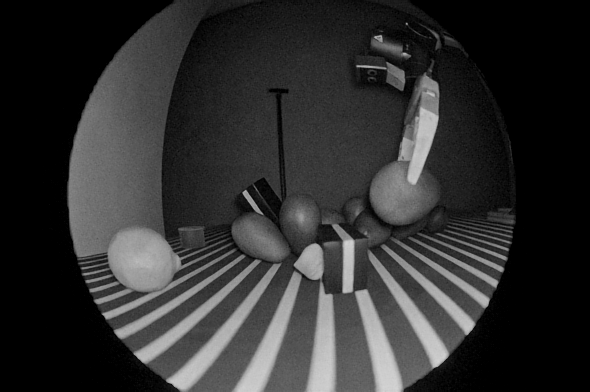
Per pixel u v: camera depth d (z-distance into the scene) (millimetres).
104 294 84
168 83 506
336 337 99
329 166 801
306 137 815
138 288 119
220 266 263
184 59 930
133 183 400
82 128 142
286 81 830
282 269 251
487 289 59
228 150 859
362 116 784
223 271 242
